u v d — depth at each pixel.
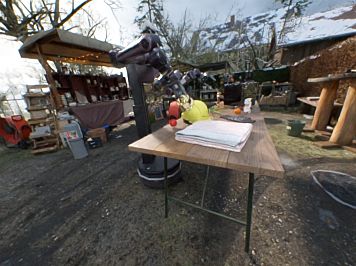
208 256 0.867
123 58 0.727
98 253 0.936
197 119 1.043
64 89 3.438
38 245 1.021
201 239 0.967
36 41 2.691
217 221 1.084
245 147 0.616
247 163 0.494
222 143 0.600
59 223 1.186
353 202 1.144
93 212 1.267
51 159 2.453
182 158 0.607
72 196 1.494
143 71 1.142
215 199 1.294
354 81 1.771
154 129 3.763
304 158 1.822
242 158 0.529
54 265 0.890
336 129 2.009
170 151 0.640
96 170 1.968
